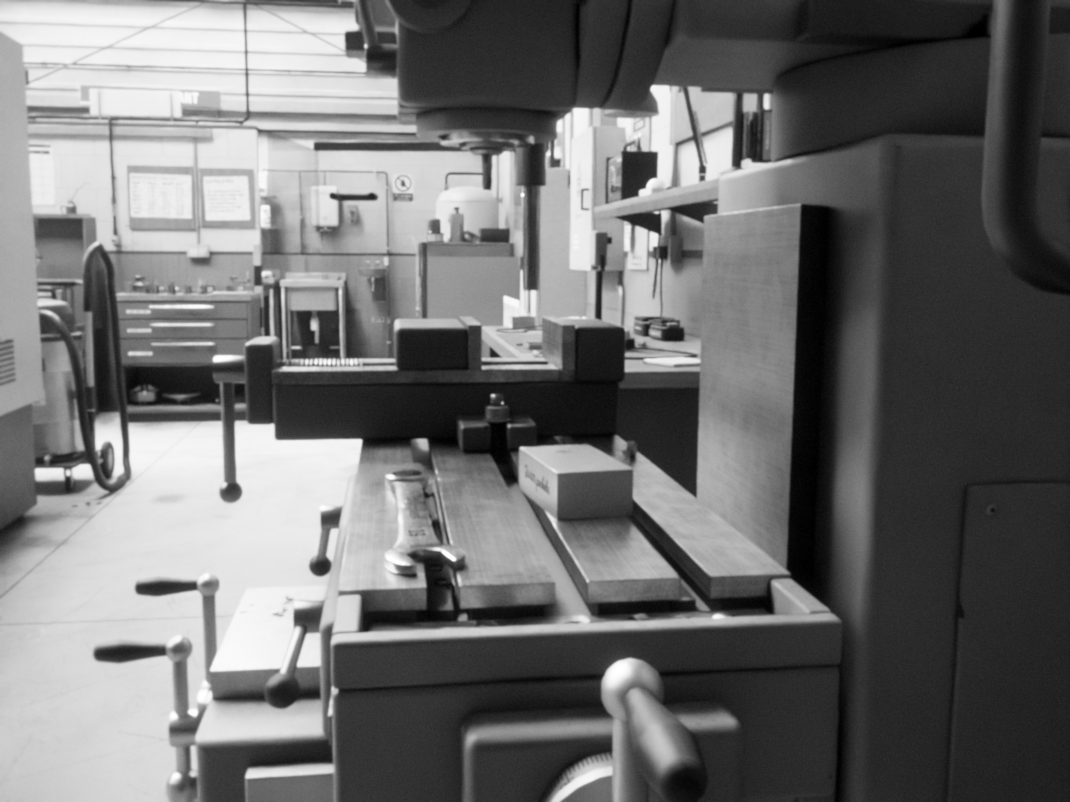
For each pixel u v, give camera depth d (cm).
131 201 736.0
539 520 73.9
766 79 103.6
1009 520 83.6
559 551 61.5
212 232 747.9
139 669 288.0
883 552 83.1
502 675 45.9
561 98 87.9
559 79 87.6
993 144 55.3
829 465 89.6
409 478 72.2
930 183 79.6
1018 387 82.8
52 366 492.4
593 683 46.6
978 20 84.5
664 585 53.3
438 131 90.6
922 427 82.2
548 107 88.6
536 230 111.1
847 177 85.4
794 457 89.3
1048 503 83.9
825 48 88.1
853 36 83.5
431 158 1059.2
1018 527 83.8
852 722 85.9
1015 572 84.3
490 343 332.0
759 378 96.3
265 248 1048.6
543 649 46.0
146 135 729.6
